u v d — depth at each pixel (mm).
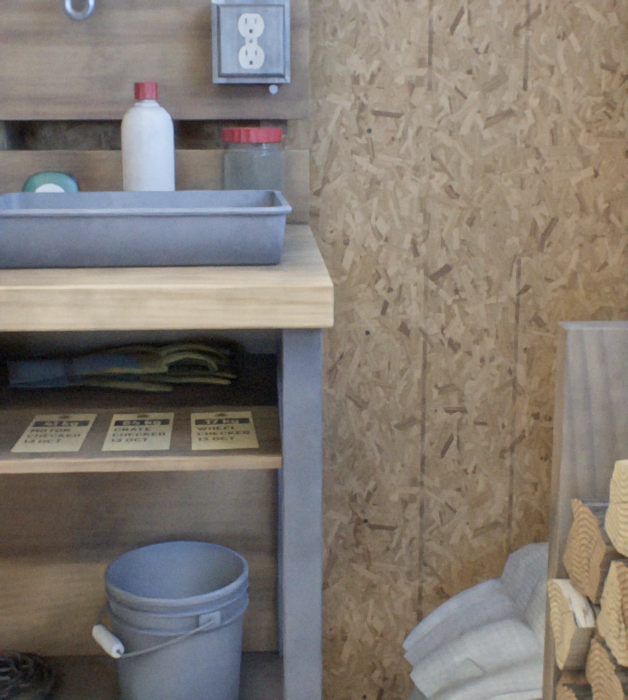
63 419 1264
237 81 1495
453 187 1732
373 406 1796
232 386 1414
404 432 1807
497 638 1491
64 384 1406
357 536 1839
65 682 1600
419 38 1685
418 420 1804
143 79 1529
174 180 1558
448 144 1718
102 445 1171
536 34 1692
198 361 1434
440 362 1786
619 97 1716
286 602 1141
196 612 1426
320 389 1099
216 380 1414
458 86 1702
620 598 998
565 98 1713
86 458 1129
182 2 1511
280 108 1545
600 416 1182
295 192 1568
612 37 1698
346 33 1679
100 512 1636
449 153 1721
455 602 1633
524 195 1739
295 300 1059
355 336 1772
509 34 1690
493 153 1724
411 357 1783
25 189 1459
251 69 1481
